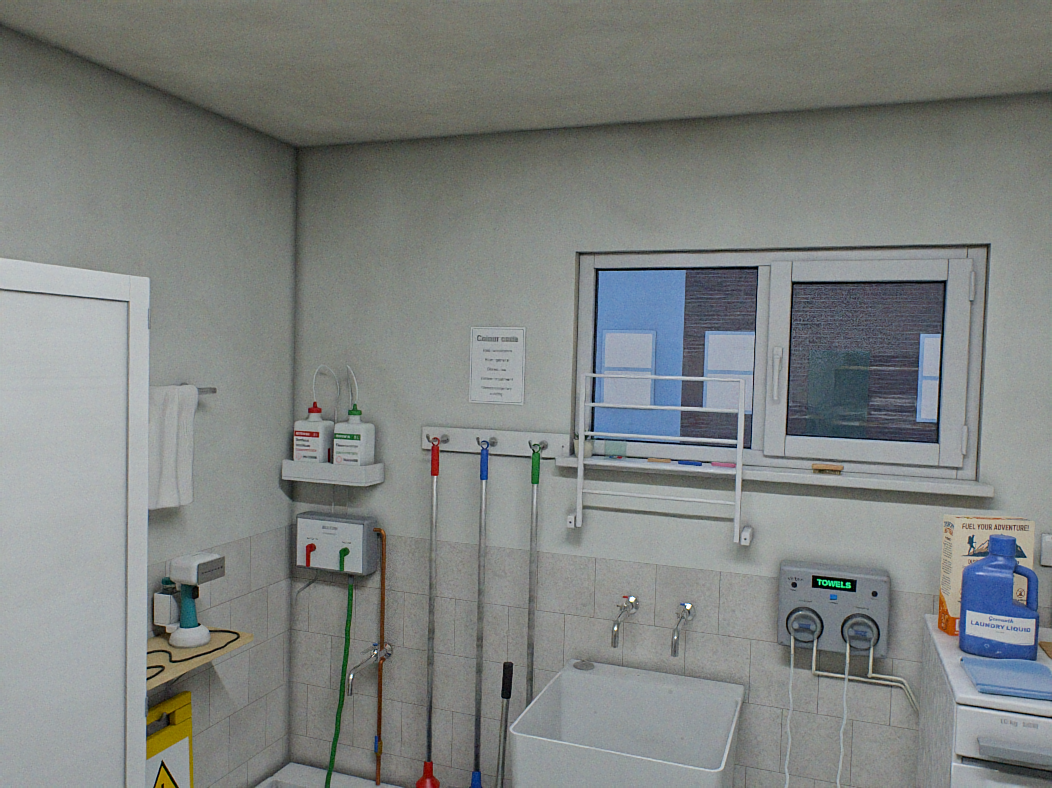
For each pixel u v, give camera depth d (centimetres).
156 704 253.7
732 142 255.1
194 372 263.2
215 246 269.9
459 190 287.0
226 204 274.0
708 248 258.6
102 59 219.9
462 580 291.1
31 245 207.9
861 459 247.3
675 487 264.4
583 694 262.8
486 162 283.2
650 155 263.9
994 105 230.6
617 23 187.6
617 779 210.6
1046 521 229.3
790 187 249.7
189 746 260.9
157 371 248.7
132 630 183.1
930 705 214.3
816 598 241.7
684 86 228.9
